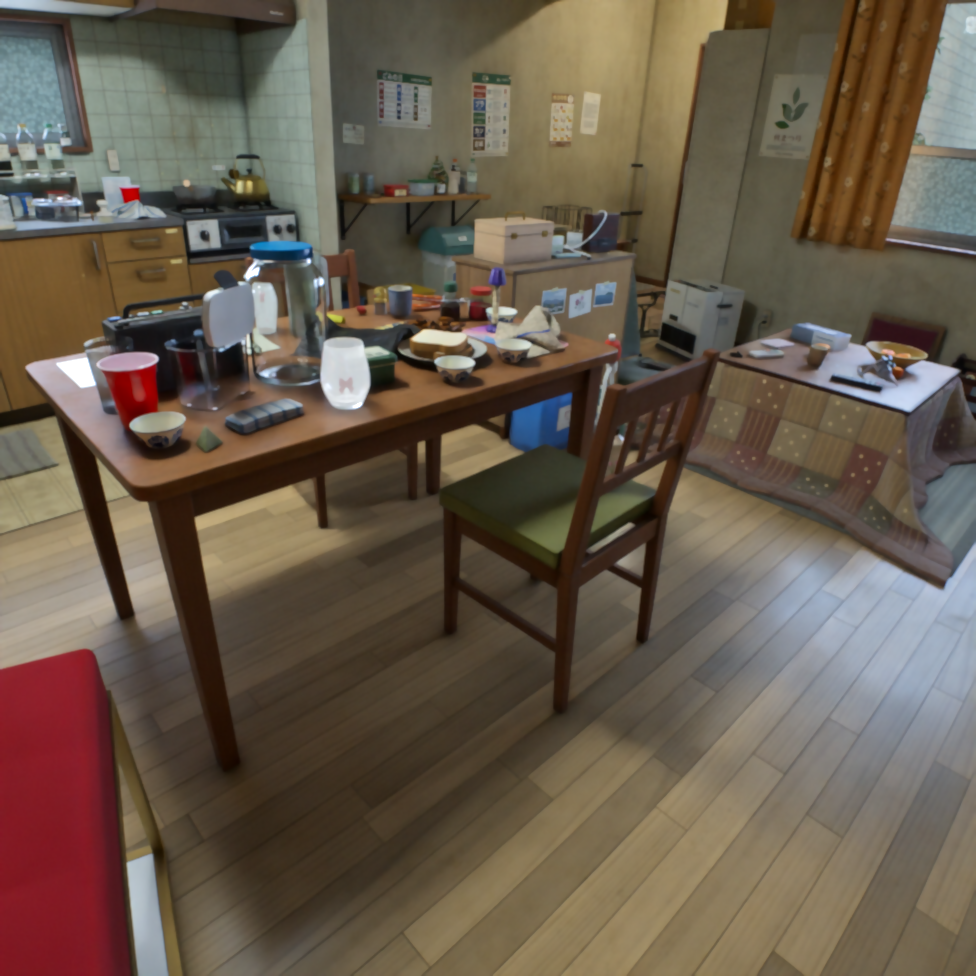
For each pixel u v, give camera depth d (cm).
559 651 143.8
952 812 130.8
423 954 104.9
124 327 119.8
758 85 363.8
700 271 425.1
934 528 232.6
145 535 208.6
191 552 108.4
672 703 155.6
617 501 153.0
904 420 230.3
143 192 320.9
